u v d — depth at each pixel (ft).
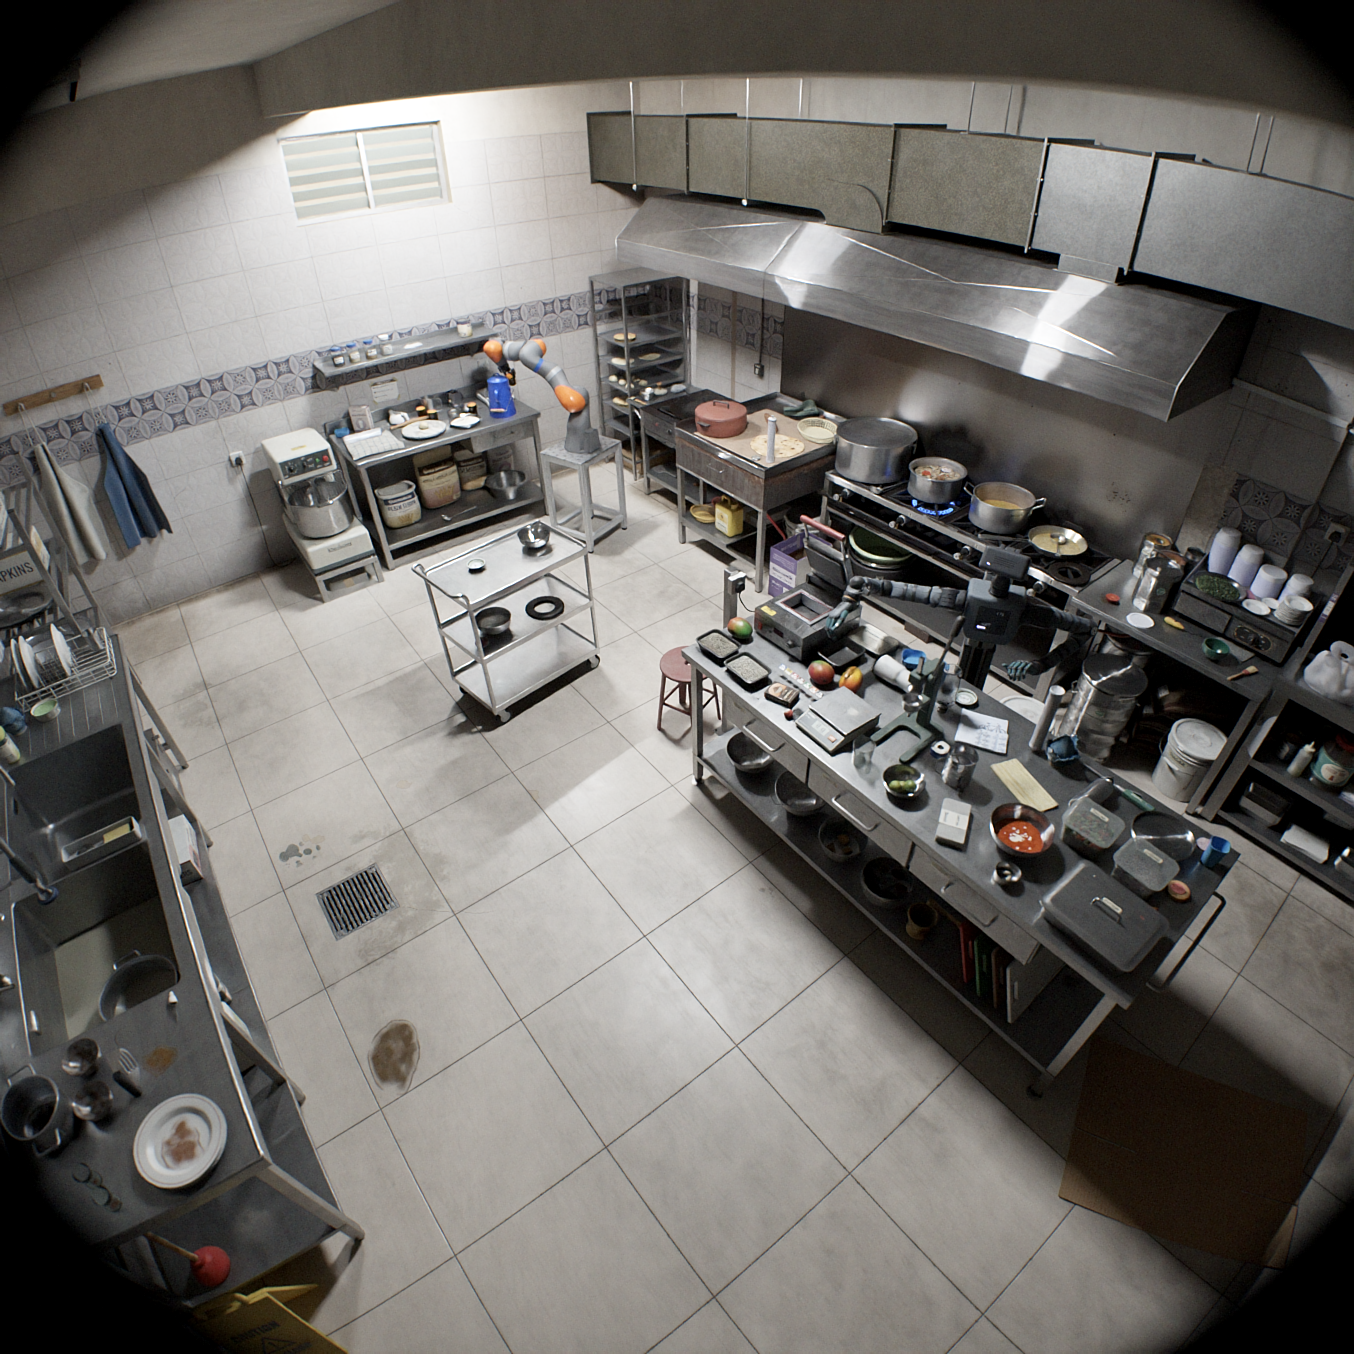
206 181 13.291
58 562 13.390
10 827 8.139
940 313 11.369
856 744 9.268
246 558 17.620
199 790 12.387
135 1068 5.960
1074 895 7.256
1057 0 2.915
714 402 16.515
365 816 12.002
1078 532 13.684
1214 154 9.360
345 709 14.026
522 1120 8.392
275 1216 6.885
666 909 10.665
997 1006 8.635
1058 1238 7.226
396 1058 8.932
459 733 13.509
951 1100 8.509
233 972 9.102
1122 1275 6.835
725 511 17.112
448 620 13.418
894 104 12.882
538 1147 8.154
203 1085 5.908
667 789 12.431
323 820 11.926
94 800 9.752
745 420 16.486
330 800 12.261
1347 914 10.131
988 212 10.989
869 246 12.658
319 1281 6.893
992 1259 7.120
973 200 11.089
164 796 10.926
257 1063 7.619
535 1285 7.022
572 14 5.409
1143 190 9.131
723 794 12.337
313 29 8.878
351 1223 7.045
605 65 5.385
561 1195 7.748
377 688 14.500
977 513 13.776
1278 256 8.211
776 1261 7.219
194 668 15.014
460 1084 8.709
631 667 14.945
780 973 9.881
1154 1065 8.653
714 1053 9.045
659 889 10.927
